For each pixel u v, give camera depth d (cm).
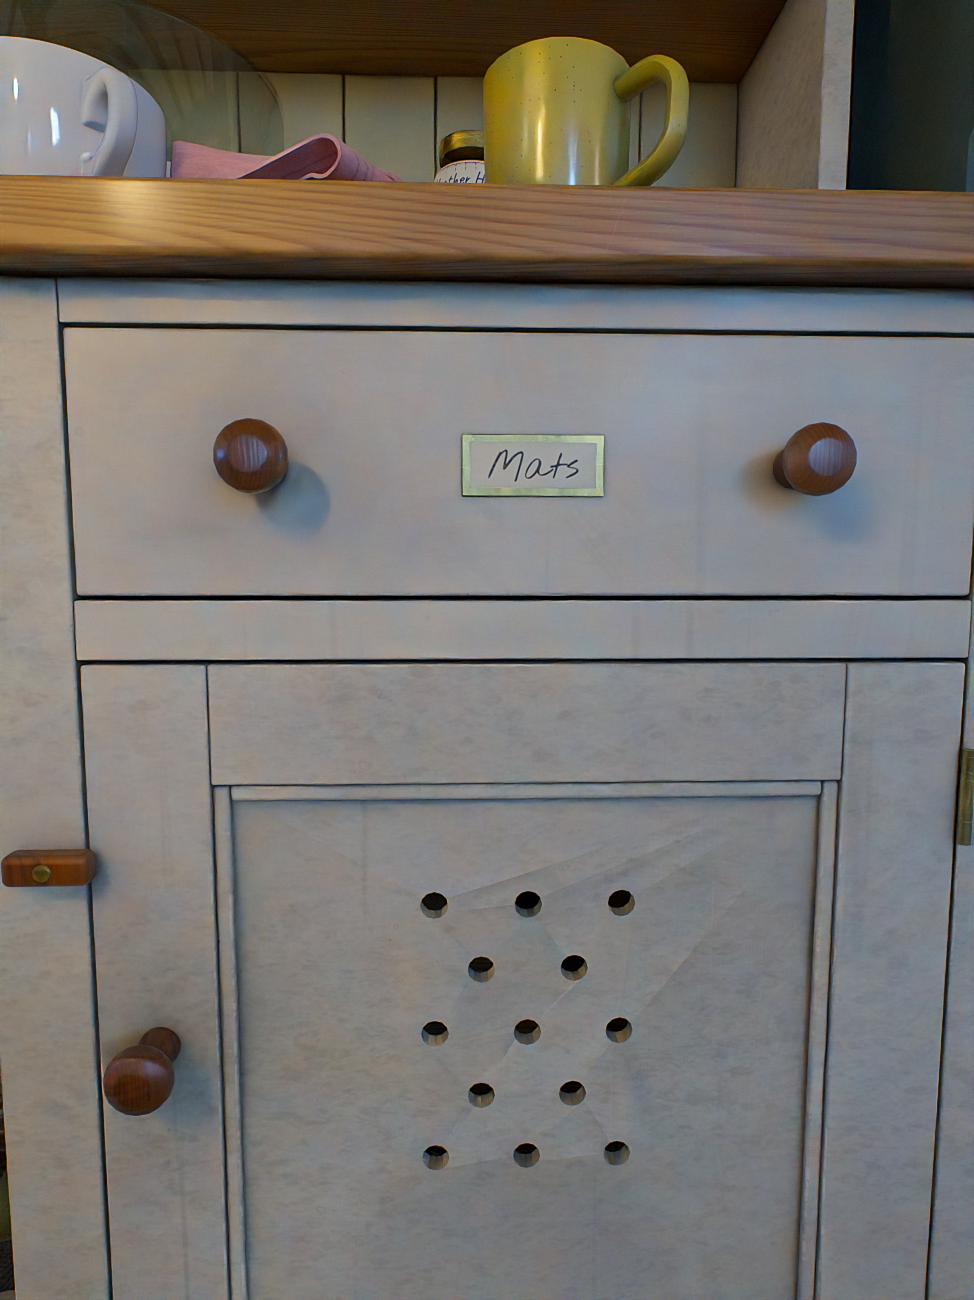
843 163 62.4
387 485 38.2
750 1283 44.3
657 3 68.5
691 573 39.1
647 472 38.5
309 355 37.4
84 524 37.9
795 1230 44.0
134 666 38.7
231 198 34.4
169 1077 37.6
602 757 40.0
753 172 76.1
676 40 73.2
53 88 36.7
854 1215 43.1
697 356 38.1
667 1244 43.8
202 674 38.8
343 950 41.4
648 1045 42.6
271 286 37.2
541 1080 42.6
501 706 39.5
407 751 39.6
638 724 39.9
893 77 73.8
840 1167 42.7
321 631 38.9
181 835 39.6
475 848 41.1
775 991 42.5
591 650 39.5
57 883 38.0
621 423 38.3
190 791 39.4
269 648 38.9
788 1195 43.8
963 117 63.6
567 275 36.9
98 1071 41.0
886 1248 43.3
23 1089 40.8
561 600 39.3
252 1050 41.8
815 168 63.0
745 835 41.6
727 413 38.4
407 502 38.3
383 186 34.5
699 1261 44.0
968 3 63.0
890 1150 42.7
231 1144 41.6
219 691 38.9
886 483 39.0
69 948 40.1
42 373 37.2
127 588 38.2
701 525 38.9
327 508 38.2
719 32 72.1
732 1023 42.6
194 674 38.8
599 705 39.7
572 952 41.9
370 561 38.5
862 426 38.7
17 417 37.3
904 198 35.4
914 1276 43.6
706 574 39.2
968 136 63.0
